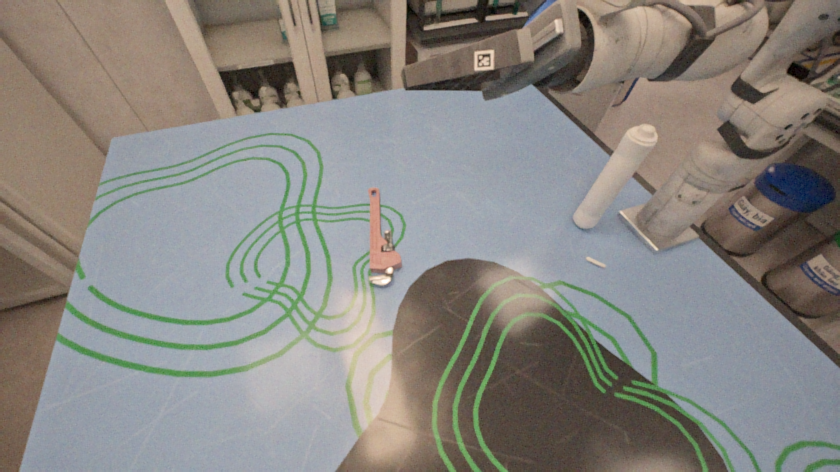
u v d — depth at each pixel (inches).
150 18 55.02
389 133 38.35
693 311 25.58
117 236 29.04
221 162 34.97
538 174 34.57
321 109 41.03
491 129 39.09
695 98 104.57
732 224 65.54
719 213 68.48
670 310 25.61
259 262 27.66
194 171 34.09
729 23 11.49
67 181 53.82
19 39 51.73
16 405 50.28
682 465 19.66
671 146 89.98
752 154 21.31
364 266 27.58
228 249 28.39
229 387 21.86
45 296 58.74
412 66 11.04
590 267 27.84
